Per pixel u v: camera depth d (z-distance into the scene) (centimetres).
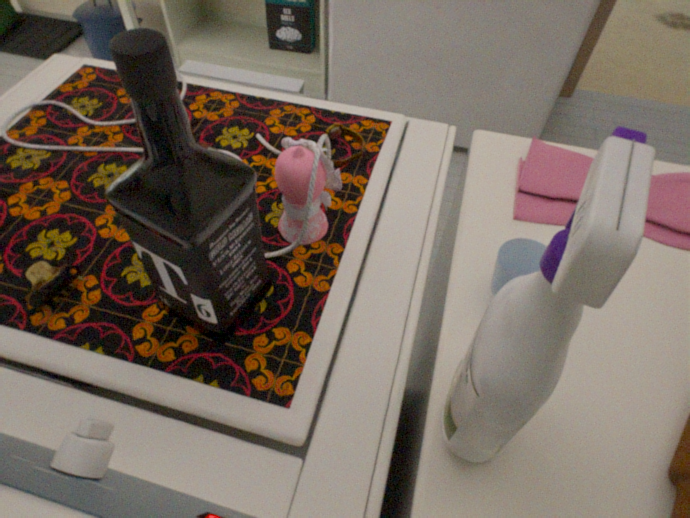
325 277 50.1
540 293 27.8
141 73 27.0
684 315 49.6
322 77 227.1
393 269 52.8
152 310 47.3
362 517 37.7
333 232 54.1
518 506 38.2
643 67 252.8
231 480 39.1
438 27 168.4
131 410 42.6
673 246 55.3
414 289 51.6
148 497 30.3
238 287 42.1
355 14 173.2
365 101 199.5
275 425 40.5
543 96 176.7
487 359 30.7
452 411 37.4
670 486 39.3
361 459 40.2
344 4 171.6
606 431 42.0
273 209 56.2
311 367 43.9
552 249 25.6
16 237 53.1
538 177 60.2
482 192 60.7
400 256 54.0
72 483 27.9
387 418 42.7
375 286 51.4
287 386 42.6
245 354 44.5
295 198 47.7
